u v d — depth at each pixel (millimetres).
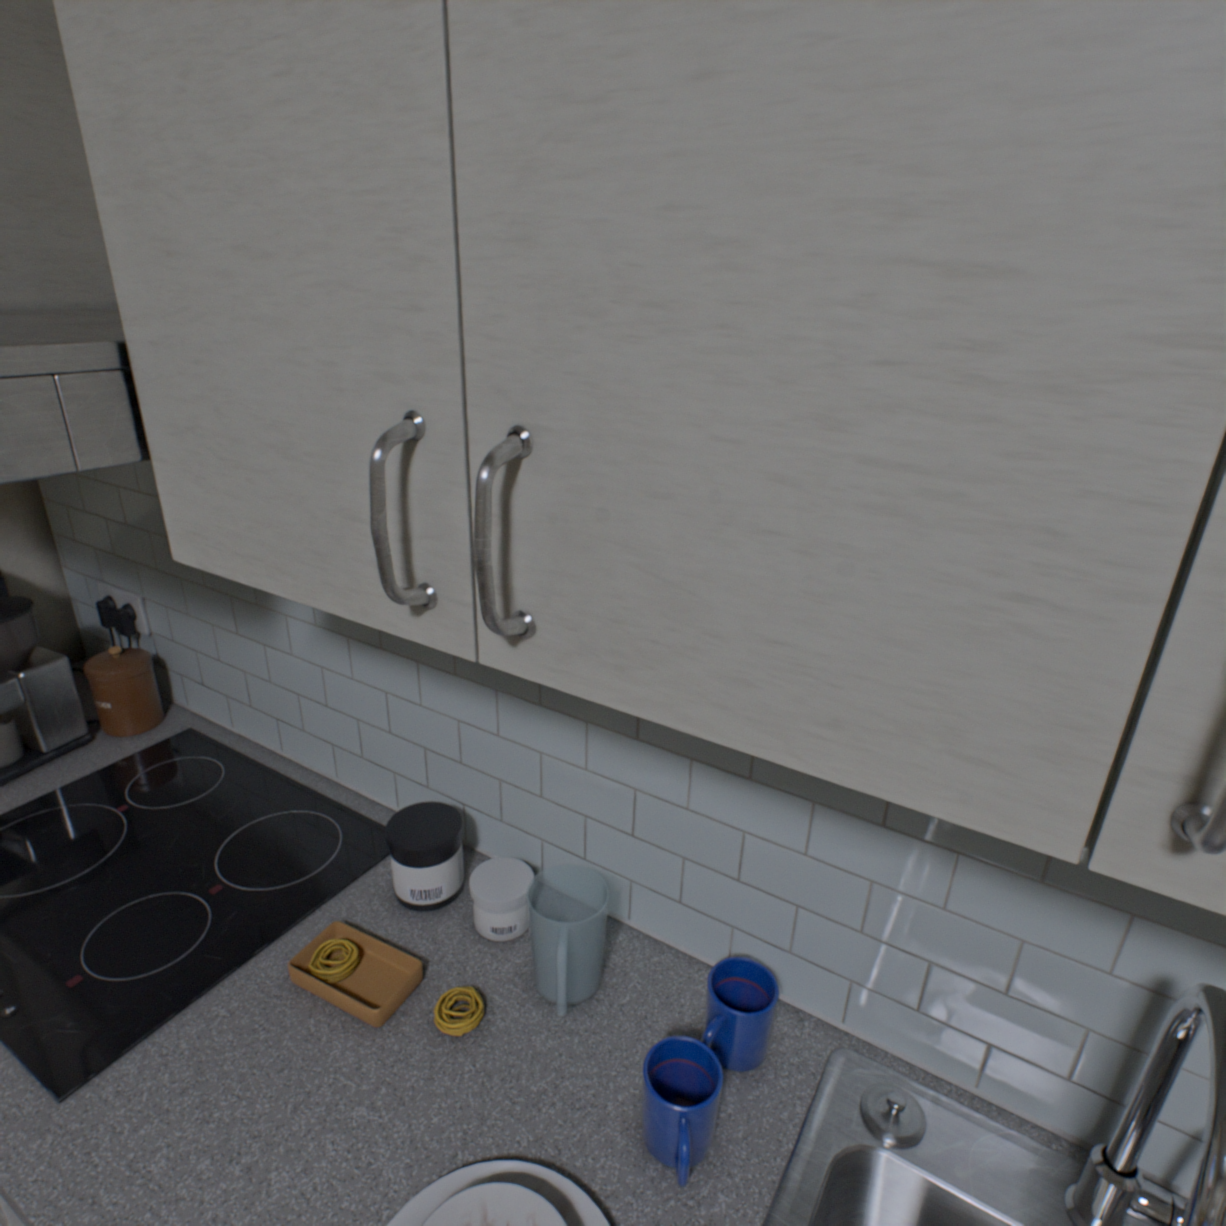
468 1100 835
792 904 908
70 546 1615
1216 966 679
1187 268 294
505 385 483
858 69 329
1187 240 292
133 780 1334
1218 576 321
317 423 589
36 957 986
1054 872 728
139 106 578
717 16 351
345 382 558
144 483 1373
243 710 1454
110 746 1438
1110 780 389
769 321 384
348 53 464
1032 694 376
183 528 742
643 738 946
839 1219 828
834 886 868
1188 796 354
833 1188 803
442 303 488
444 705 1130
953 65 312
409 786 1246
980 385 344
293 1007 935
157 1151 778
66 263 1150
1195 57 275
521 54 407
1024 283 323
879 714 422
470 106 432
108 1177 755
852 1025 920
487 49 416
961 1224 768
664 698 498
